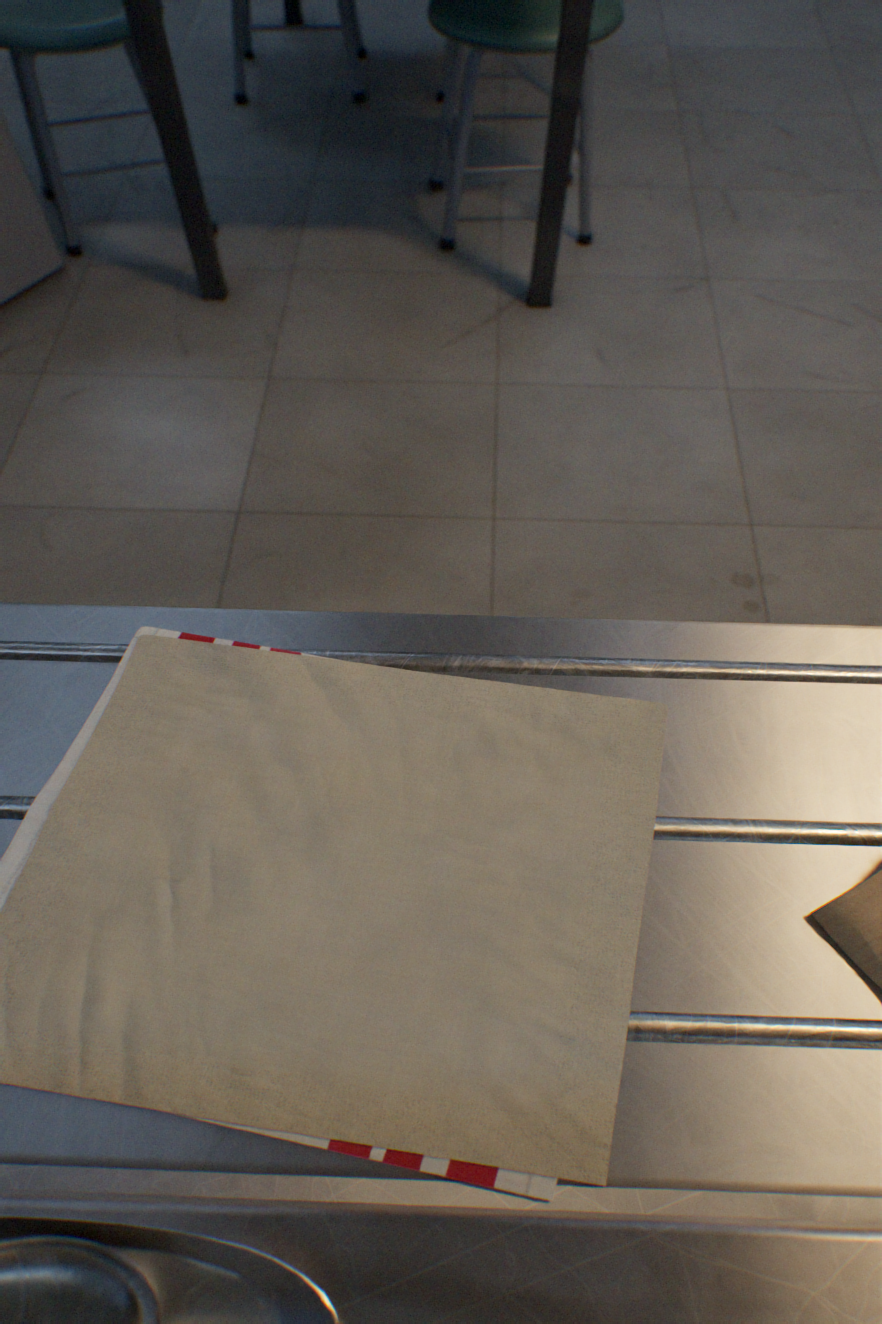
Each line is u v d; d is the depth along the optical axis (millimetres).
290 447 1768
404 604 1566
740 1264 321
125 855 453
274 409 1825
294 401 1838
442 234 2144
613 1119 391
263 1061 402
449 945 430
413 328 1960
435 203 2212
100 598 1573
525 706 500
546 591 1581
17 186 1863
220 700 502
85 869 450
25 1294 313
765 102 2469
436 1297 316
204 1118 391
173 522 1665
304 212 2192
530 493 1704
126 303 2006
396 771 478
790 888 447
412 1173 382
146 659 514
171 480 1721
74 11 1746
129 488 1710
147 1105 393
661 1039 409
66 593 1578
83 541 1641
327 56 2607
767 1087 399
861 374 1881
